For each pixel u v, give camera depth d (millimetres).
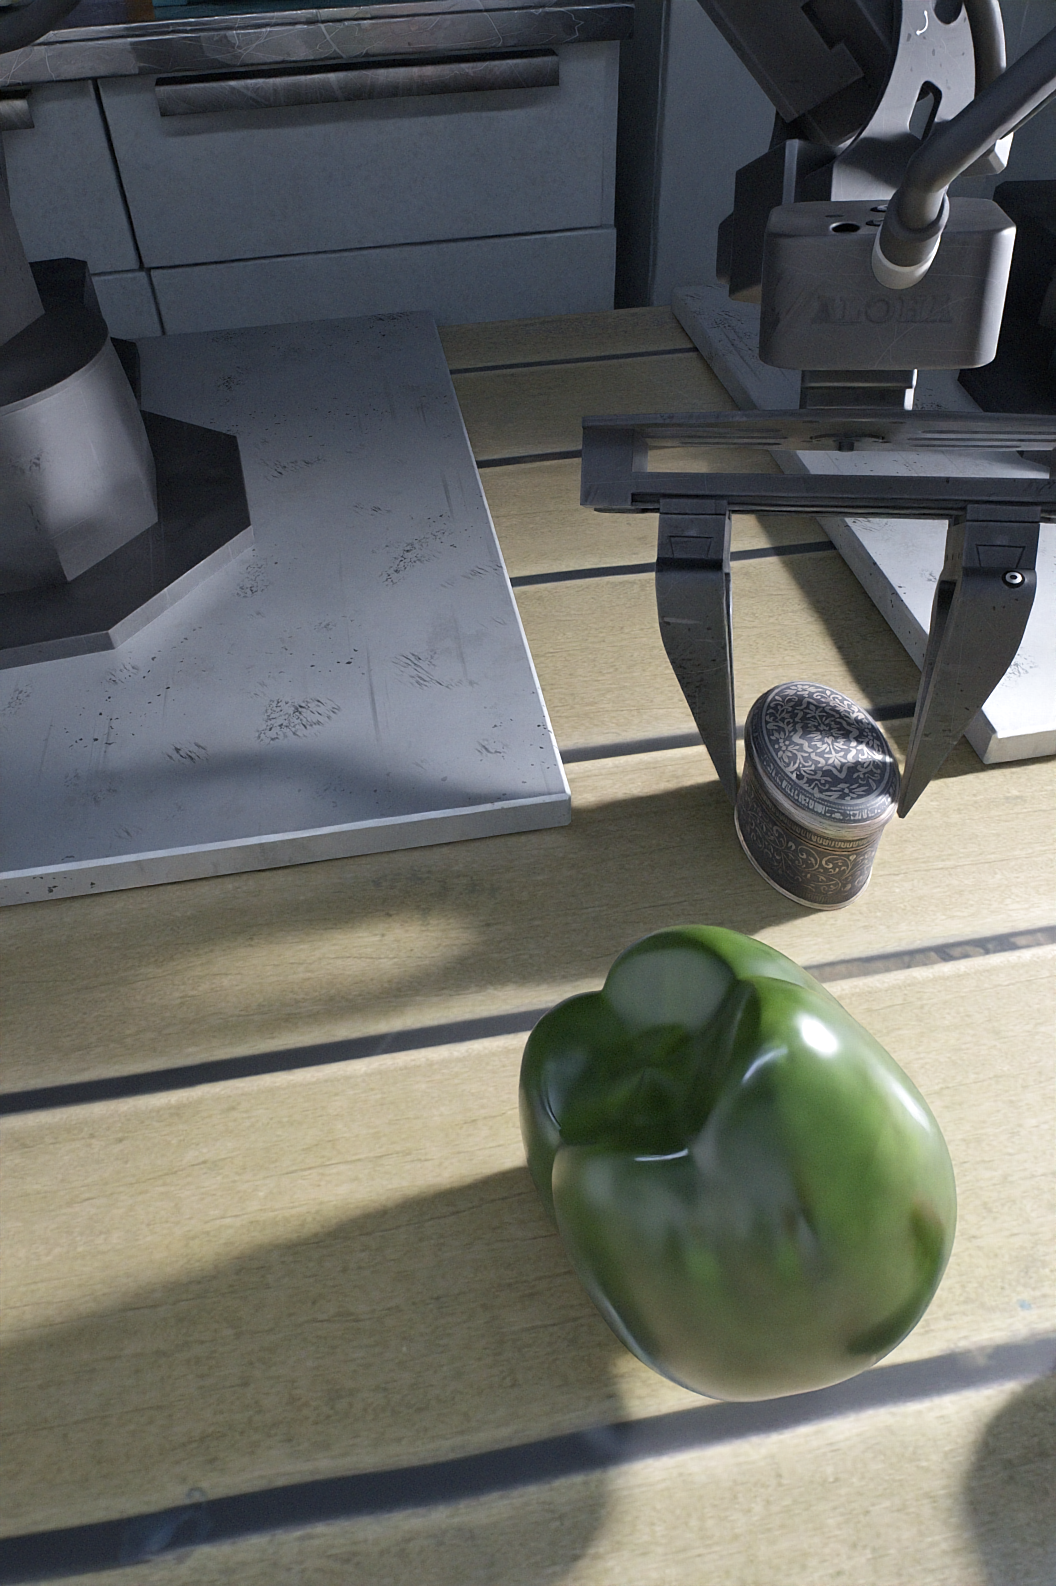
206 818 352
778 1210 190
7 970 331
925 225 174
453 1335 254
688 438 325
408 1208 276
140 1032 314
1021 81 151
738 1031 199
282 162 1007
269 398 567
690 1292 198
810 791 316
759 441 326
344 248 1072
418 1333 254
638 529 498
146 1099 299
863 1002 316
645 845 361
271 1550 224
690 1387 218
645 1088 219
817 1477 231
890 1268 201
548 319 671
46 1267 267
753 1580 218
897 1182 201
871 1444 235
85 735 383
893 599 433
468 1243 269
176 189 1006
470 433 567
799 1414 240
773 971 223
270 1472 234
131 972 329
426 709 388
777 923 337
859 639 437
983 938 331
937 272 199
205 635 422
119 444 433
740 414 286
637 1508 228
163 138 974
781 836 332
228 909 346
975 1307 255
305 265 1076
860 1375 245
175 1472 234
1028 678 393
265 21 902
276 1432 240
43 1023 317
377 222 1060
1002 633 290
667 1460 234
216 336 626
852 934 333
